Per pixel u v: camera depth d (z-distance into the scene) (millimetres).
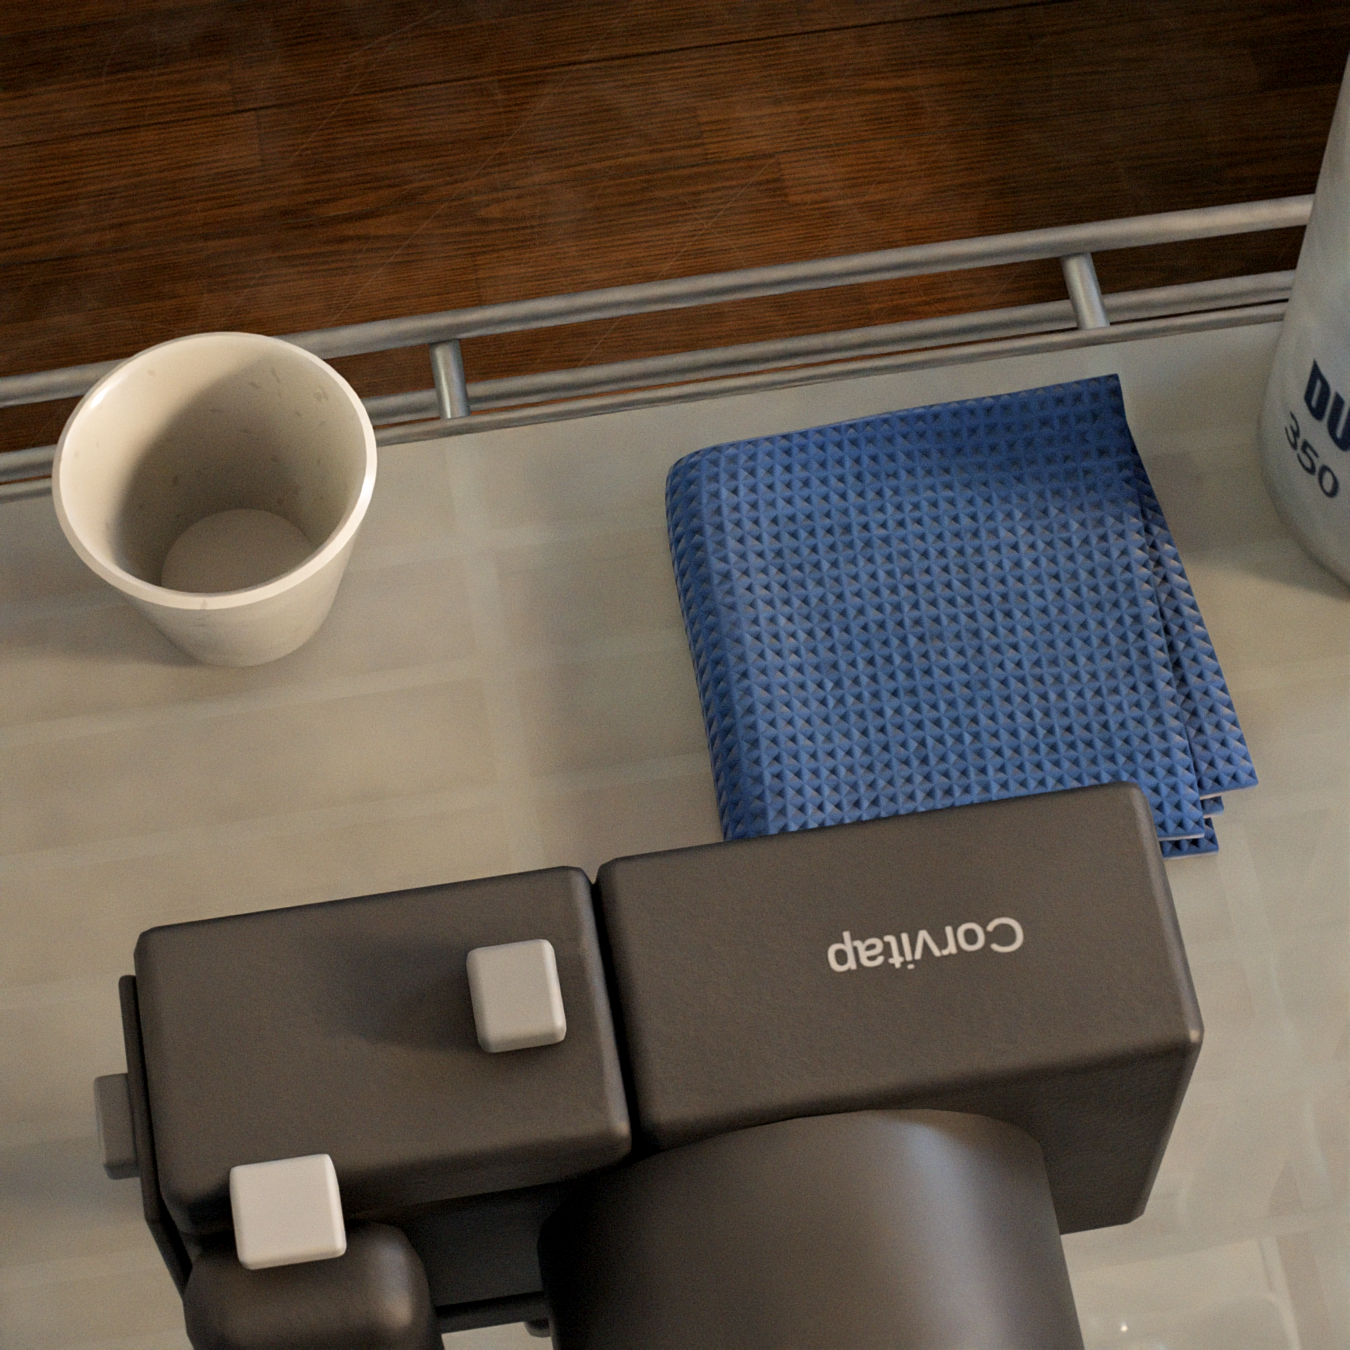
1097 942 409
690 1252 398
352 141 1847
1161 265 1807
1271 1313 1098
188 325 1796
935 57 1868
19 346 1792
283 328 1795
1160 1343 990
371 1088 402
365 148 1845
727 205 1826
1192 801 570
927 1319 393
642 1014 406
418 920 411
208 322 1797
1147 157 1838
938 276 1804
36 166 1843
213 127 1853
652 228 1820
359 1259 399
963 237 1815
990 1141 410
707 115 1852
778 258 1810
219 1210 399
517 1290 442
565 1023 401
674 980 407
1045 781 573
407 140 1847
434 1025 405
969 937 409
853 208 1824
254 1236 393
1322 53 1869
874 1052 403
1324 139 1843
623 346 1787
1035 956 408
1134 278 1803
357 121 1853
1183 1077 412
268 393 583
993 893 412
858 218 1821
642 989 407
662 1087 401
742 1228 397
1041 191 1828
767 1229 397
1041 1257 409
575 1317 410
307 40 1878
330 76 1867
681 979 407
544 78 1864
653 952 409
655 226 1820
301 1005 406
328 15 1886
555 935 410
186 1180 397
